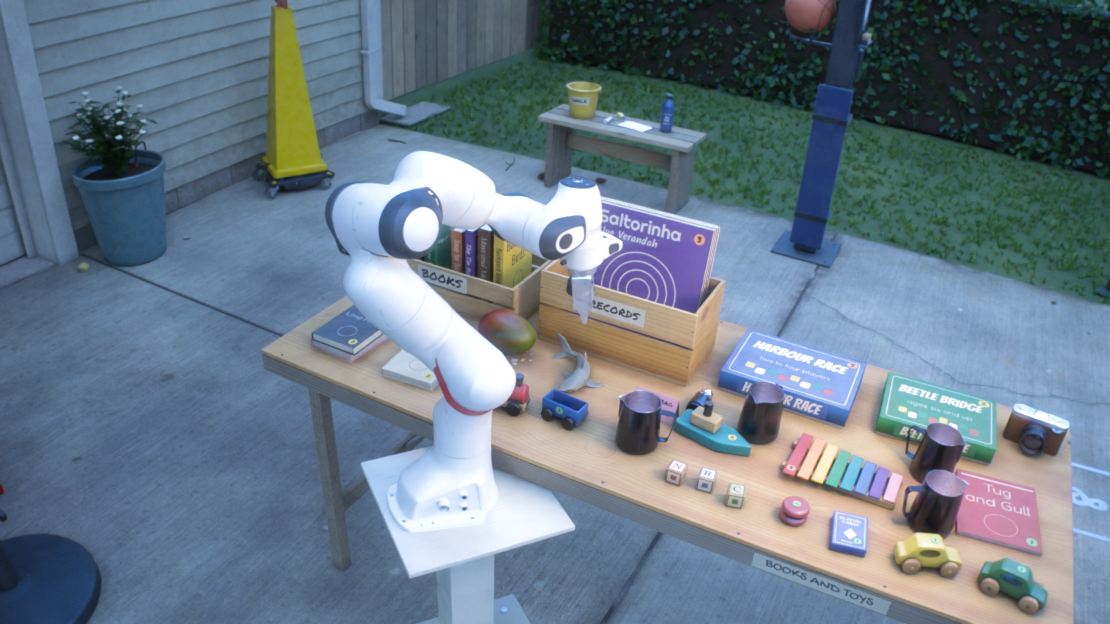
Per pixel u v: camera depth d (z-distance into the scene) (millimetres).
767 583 2352
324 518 2510
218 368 3168
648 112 6266
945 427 1646
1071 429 3031
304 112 4525
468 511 1624
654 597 2300
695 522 1537
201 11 4181
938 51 6006
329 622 2170
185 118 4302
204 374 3129
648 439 1677
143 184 3676
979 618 1336
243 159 4769
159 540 2379
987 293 4001
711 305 1904
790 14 3751
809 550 1477
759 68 6777
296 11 4788
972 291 4011
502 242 2036
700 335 1891
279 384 3099
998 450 1741
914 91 6223
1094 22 5317
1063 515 1560
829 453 1689
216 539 2402
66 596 2095
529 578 2346
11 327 3346
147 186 3701
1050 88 5711
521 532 1600
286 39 4317
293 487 2621
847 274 4100
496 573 2357
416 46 6305
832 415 1788
